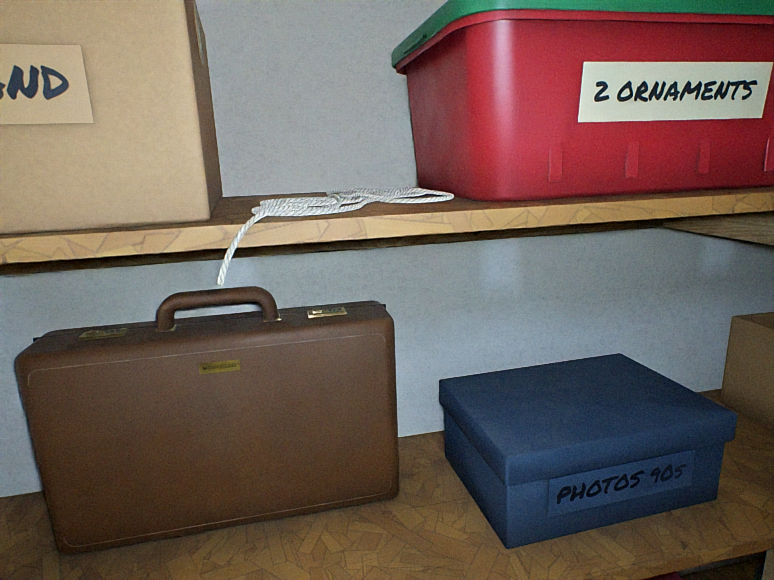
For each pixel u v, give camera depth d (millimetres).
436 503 666
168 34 359
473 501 667
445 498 675
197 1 620
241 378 585
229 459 606
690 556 566
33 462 710
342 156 701
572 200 461
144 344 557
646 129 472
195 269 695
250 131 668
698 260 872
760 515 623
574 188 475
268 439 611
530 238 793
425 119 587
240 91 654
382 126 703
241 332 581
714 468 637
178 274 692
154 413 573
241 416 596
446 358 811
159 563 582
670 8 425
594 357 801
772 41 472
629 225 804
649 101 463
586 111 453
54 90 345
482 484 633
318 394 611
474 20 414
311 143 688
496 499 596
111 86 356
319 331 593
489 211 417
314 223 388
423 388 815
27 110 343
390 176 722
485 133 453
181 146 377
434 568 561
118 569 576
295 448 621
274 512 635
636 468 600
